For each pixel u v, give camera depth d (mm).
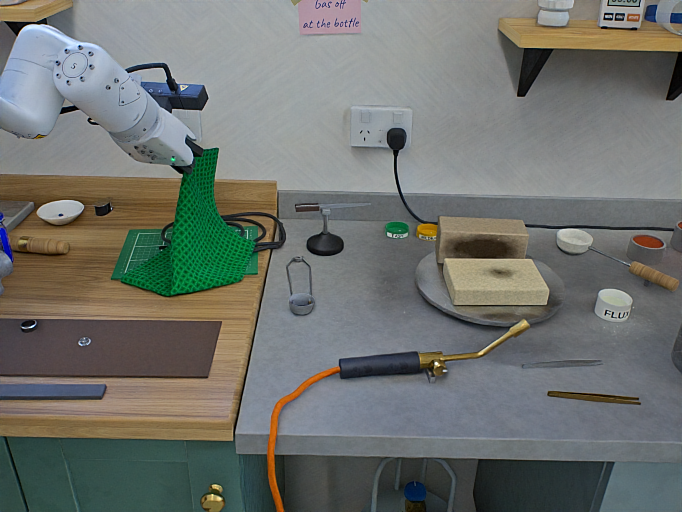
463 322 1020
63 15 1150
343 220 1327
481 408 850
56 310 988
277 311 1035
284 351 945
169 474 898
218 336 935
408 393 872
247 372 903
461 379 900
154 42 1172
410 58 1184
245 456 923
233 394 833
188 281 1026
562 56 1181
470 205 1309
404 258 1195
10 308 989
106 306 1000
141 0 1137
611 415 844
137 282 1043
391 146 1212
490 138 1257
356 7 1140
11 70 777
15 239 1126
